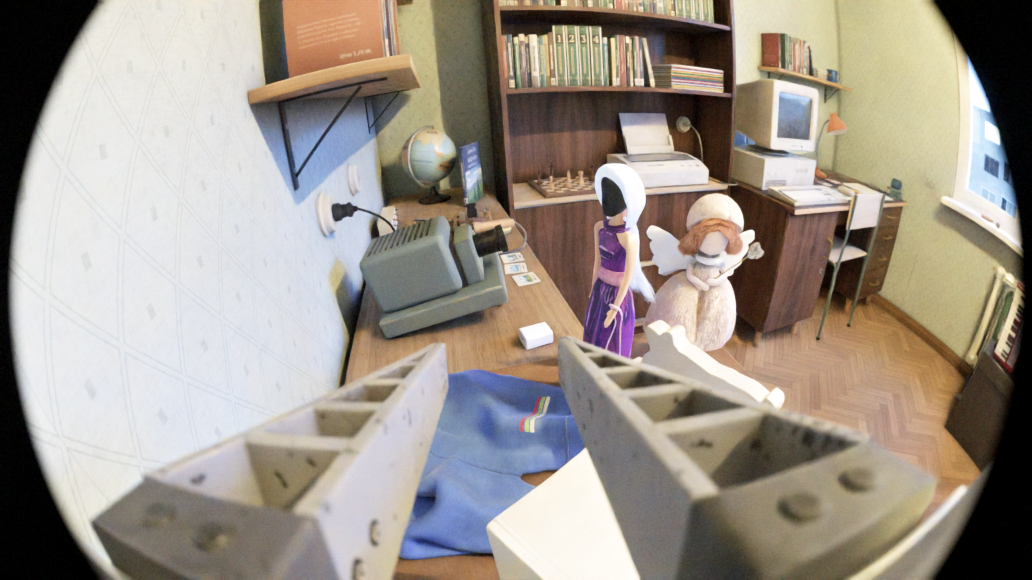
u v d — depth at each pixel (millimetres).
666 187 1581
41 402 77
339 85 476
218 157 313
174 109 226
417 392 77
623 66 1373
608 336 406
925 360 1372
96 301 141
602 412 66
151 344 195
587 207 1554
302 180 585
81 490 89
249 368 341
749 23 1567
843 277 1829
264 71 418
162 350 207
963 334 1184
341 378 655
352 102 1053
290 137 532
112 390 144
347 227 882
